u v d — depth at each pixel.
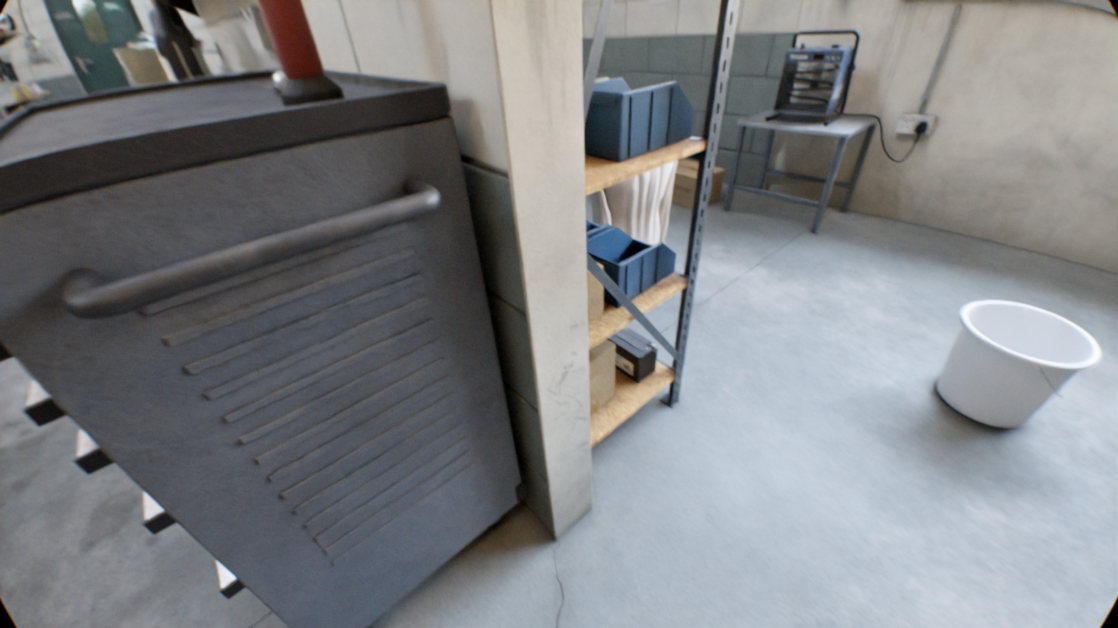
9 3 4.758
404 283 0.555
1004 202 2.025
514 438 0.959
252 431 0.502
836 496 1.086
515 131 0.499
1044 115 1.807
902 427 1.246
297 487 0.571
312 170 0.438
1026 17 1.722
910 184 2.270
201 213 0.393
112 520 1.149
